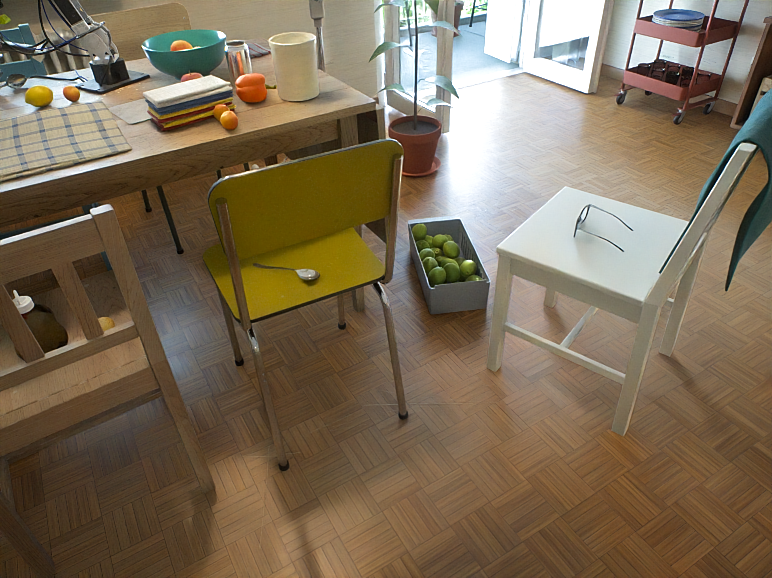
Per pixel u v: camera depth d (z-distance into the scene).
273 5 2.945
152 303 2.081
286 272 1.433
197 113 1.446
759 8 2.970
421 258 2.118
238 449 1.553
